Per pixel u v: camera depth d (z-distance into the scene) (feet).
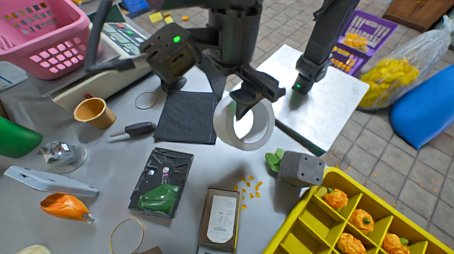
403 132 4.190
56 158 1.187
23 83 1.741
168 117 1.506
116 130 1.464
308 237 1.068
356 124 4.549
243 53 0.600
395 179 3.840
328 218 1.119
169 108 1.553
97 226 1.113
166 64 0.478
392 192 3.705
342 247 0.964
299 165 0.977
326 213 1.133
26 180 0.858
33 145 1.362
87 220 1.004
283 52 2.132
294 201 1.178
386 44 6.187
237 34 0.543
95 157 1.345
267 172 1.278
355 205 1.042
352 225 0.992
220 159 1.330
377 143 4.275
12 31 1.407
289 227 0.976
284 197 1.191
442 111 3.552
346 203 1.069
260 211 1.149
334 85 1.857
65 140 1.420
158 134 1.388
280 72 1.960
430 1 5.813
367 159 4.073
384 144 4.261
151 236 1.083
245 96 0.632
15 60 1.061
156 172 1.225
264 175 1.267
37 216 1.144
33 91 1.687
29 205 1.177
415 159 4.065
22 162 1.329
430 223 3.414
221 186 1.231
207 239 1.023
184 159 1.280
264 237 1.077
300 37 6.425
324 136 1.555
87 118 1.425
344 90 1.821
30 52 1.076
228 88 5.204
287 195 1.198
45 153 1.166
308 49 1.341
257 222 1.118
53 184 0.892
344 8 0.976
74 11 1.278
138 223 1.119
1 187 1.238
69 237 1.084
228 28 0.531
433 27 6.680
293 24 6.846
